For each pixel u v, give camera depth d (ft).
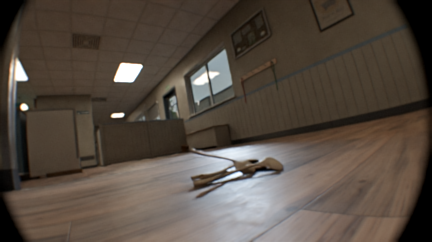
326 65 7.952
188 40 15.414
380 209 0.353
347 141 1.769
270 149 2.759
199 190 0.922
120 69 17.968
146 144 16.443
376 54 6.354
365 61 6.707
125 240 0.459
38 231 0.561
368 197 0.432
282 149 2.382
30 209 0.952
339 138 2.289
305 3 8.396
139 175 2.294
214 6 11.934
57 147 7.277
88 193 1.382
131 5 10.490
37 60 13.213
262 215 0.486
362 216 0.351
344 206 0.423
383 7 5.863
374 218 0.327
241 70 12.129
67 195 1.406
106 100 26.060
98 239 0.480
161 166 3.342
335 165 0.879
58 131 7.409
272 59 10.212
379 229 0.284
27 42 10.876
